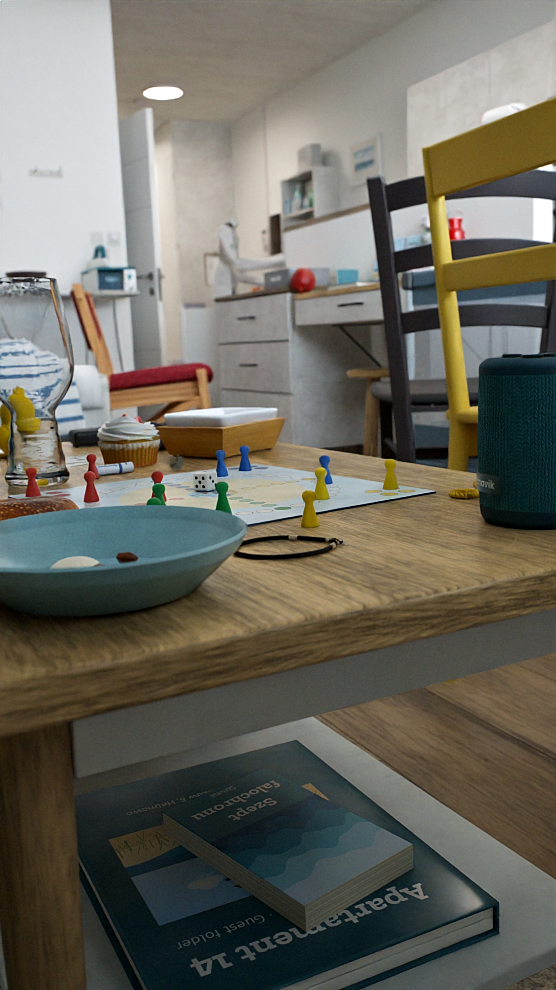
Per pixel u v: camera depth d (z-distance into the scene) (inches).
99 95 214.44
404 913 24.79
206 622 16.22
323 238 169.27
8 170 207.67
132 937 24.26
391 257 71.10
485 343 97.58
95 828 29.87
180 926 24.64
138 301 236.68
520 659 21.66
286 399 154.53
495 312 70.71
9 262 210.37
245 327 166.27
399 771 47.29
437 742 50.48
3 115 205.67
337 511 26.19
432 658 20.36
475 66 199.58
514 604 18.55
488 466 23.13
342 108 273.84
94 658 14.57
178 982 22.47
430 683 20.43
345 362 156.64
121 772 35.87
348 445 159.08
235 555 21.26
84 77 212.40
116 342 223.94
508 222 124.05
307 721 39.95
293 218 297.59
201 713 17.75
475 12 216.61
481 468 23.51
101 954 25.13
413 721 53.37
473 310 70.78
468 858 29.00
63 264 215.84
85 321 147.46
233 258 268.74
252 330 163.71
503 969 23.88
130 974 24.13
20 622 16.68
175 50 257.82
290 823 28.19
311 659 16.35
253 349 164.21
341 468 34.91
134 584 15.97
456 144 50.59
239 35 247.53
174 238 344.49
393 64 248.29
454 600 17.78
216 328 187.62
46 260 213.99
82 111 213.20
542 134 44.32
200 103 315.38
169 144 338.89
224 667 15.53
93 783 35.06
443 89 210.25
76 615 16.60
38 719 14.08
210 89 298.63
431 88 214.15
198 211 345.02
